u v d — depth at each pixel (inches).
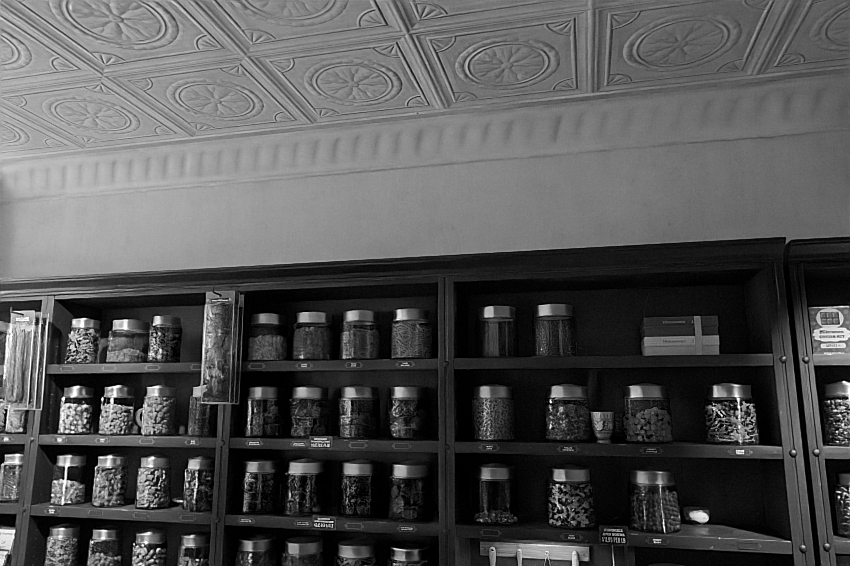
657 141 108.20
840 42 90.20
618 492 99.75
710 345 90.86
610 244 107.47
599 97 106.08
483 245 112.72
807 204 101.26
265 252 122.85
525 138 112.90
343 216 120.31
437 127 113.88
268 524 99.67
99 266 131.46
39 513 109.77
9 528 112.51
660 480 88.77
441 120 112.86
